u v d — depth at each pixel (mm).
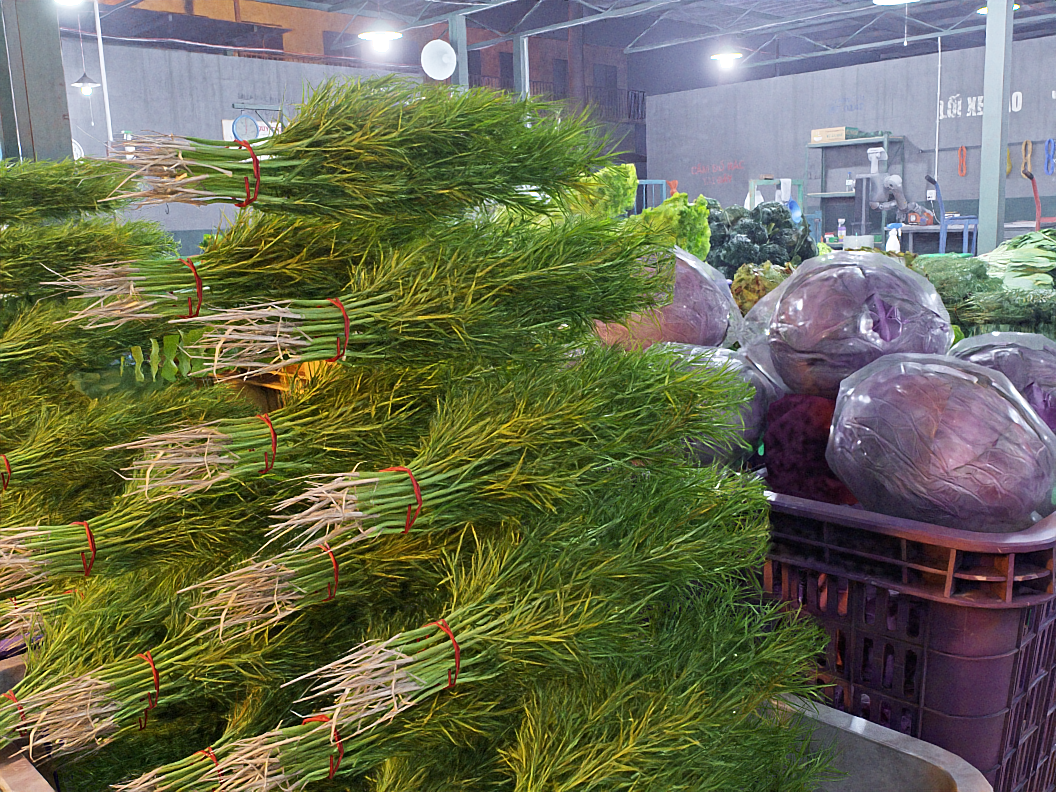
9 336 1062
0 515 1112
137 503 691
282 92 8961
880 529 685
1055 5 11417
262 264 650
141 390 1158
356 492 498
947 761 644
